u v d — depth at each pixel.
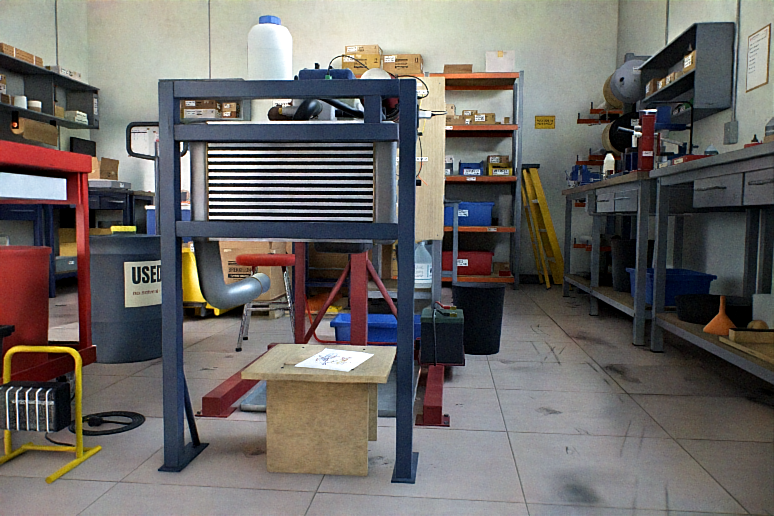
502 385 2.485
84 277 2.206
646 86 4.614
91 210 6.681
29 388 1.599
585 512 1.412
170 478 1.574
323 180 1.590
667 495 1.503
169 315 1.601
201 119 6.325
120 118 6.700
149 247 2.834
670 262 4.576
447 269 5.996
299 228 1.553
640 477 1.607
